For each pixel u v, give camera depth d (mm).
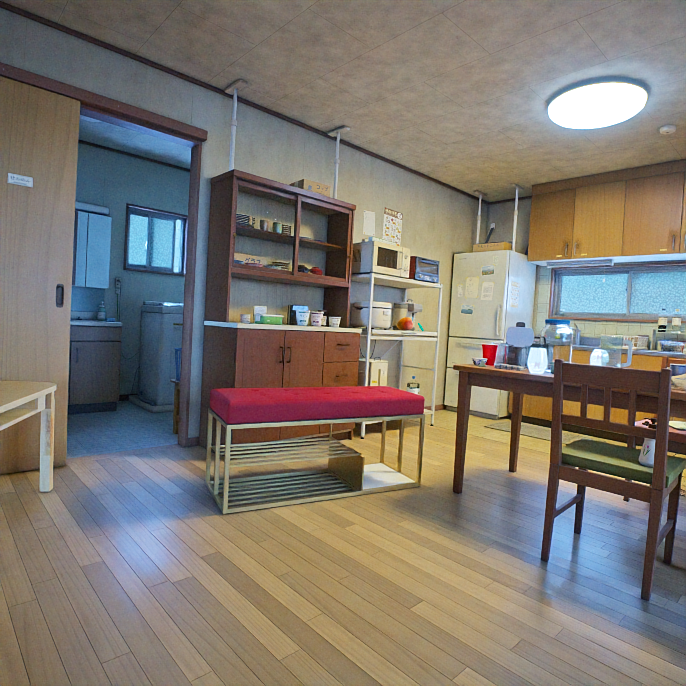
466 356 4822
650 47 2311
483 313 4685
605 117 2878
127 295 4480
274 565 1659
